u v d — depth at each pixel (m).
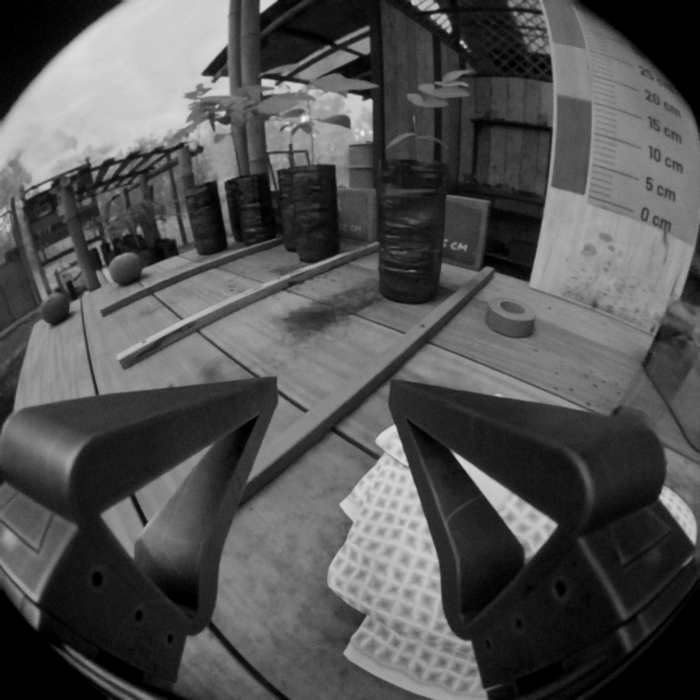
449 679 0.072
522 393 0.234
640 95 0.140
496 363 0.271
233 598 0.113
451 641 0.080
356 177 2.160
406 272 0.351
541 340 0.302
